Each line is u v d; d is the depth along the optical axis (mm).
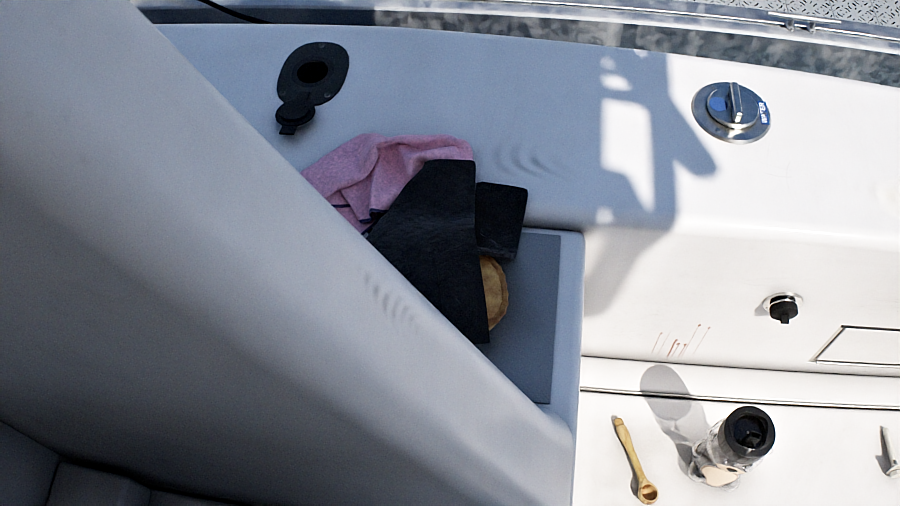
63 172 200
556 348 736
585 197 811
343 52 954
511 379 717
